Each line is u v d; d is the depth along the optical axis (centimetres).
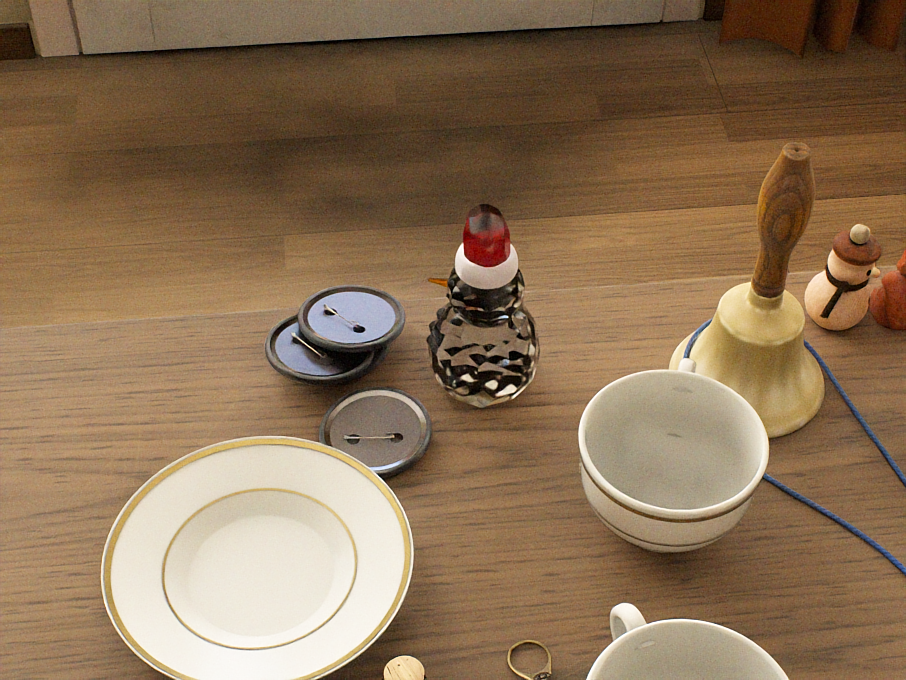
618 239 197.7
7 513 72.5
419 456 74.3
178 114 215.7
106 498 73.2
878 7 215.1
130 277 191.9
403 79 222.0
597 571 70.4
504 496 73.4
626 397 71.5
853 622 68.5
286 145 210.9
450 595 69.4
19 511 72.6
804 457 75.3
